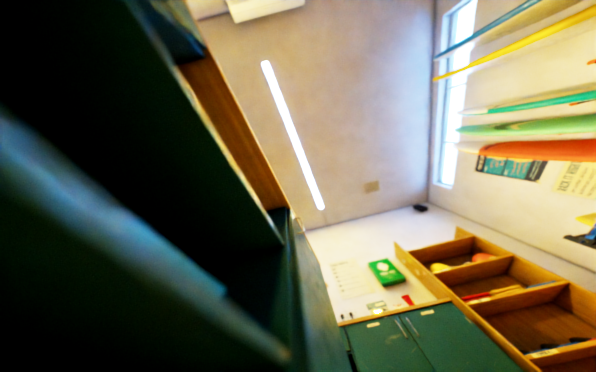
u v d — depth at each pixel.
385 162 2.774
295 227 0.622
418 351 1.091
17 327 0.114
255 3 1.521
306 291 0.365
